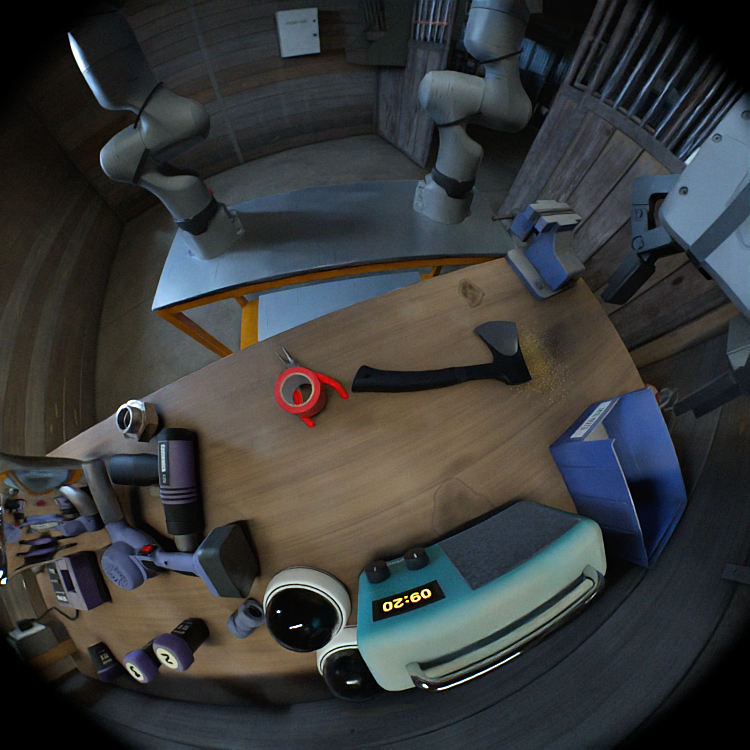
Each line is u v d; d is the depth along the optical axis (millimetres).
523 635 106
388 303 378
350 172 1901
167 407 307
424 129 1624
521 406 330
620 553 182
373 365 343
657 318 736
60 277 879
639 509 229
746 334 192
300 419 314
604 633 111
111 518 180
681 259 515
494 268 418
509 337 358
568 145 748
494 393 336
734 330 250
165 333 1287
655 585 115
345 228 576
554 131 790
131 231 1682
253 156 2000
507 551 170
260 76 1201
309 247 550
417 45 965
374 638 115
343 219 589
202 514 259
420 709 120
